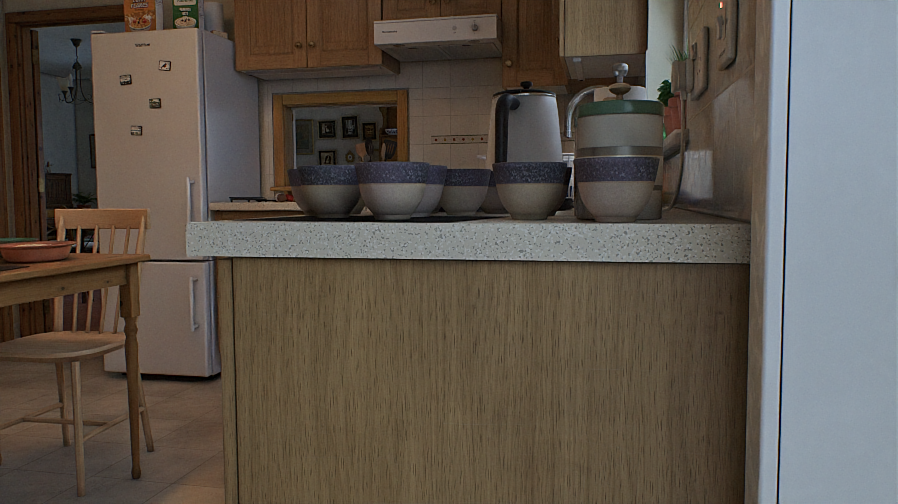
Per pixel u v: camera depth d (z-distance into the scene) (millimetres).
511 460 772
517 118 1296
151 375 3810
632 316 734
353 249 788
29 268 1943
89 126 8946
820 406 597
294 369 820
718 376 720
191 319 3533
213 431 2895
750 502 646
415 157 3951
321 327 809
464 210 1050
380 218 852
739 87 770
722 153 878
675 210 1288
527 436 767
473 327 771
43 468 2511
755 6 691
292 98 4073
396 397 796
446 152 3911
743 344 712
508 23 3479
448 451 787
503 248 752
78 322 5439
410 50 3604
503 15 3482
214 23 3908
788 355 600
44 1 4396
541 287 752
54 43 6854
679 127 1596
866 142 576
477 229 756
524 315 758
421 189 850
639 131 812
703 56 1009
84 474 2288
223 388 844
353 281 797
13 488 2340
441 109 3900
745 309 710
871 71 571
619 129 812
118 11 4273
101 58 3607
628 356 738
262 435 835
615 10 2684
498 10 3485
